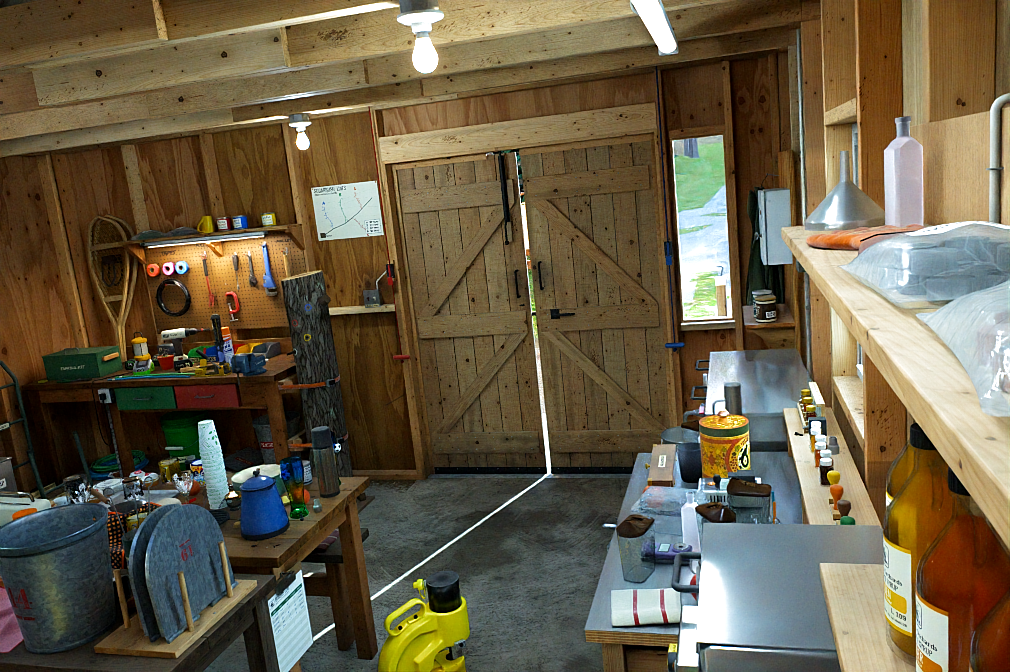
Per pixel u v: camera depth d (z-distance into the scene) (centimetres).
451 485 506.1
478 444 514.5
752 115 432.0
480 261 490.7
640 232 461.7
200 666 218.3
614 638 166.4
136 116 358.8
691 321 459.8
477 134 464.7
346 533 313.8
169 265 532.3
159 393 484.0
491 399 507.7
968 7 111.5
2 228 516.2
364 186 499.1
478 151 466.6
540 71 369.4
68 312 563.7
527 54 308.3
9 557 207.5
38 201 544.2
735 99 432.6
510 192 475.0
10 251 521.1
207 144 514.8
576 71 365.2
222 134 517.6
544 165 468.3
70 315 563.8
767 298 363.8
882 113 172.6
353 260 511.6
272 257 515.8
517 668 307.4
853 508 176.0
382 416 529.4
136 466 534.3
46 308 546.2
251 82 336.7
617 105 449.4
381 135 485.3
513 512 454.2
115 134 435.7
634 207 459.7
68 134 443.6
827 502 180.4
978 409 34.1
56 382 507.8
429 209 490.4
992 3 110.7
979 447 29.9
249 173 518.3
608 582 186.0
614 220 464.6
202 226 511.8
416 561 406.2
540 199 471.1
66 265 555.8
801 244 103.7
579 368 488.2
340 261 514.2
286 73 331.8
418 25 190.7
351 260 512.0
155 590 209.0
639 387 480.8
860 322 54.1
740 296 444.9
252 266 521.0
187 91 345.4
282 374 468.2
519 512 453.4
